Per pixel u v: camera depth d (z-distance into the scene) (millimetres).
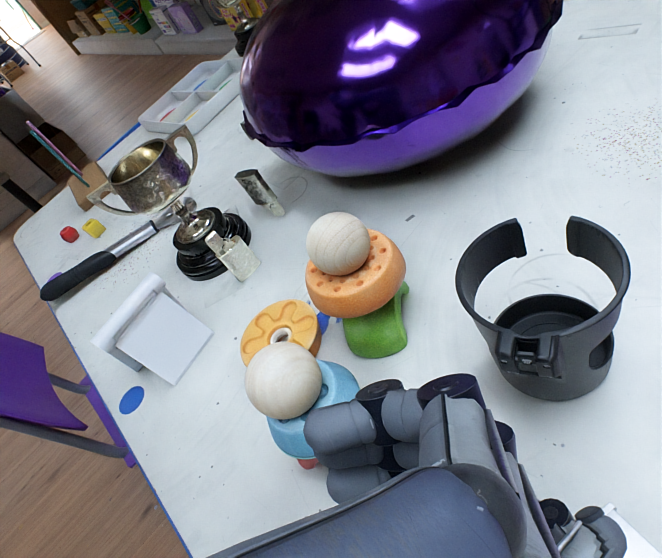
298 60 402
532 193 427
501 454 79
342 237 317
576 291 348
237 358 451
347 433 112
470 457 72
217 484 371
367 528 56
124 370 511
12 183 2355
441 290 401
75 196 859
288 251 524
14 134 3216
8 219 2800
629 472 264
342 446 113
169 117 913
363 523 56
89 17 4872
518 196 432
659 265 334
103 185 481
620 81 474
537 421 301
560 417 297
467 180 475
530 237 397
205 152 792
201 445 402
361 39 375
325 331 426
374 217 499
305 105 406
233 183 680
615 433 279
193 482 381
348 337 384
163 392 464
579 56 528
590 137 442
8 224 2808
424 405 99
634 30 516
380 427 112
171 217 681
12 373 753
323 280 348
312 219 543
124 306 436
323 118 404
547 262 374
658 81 451
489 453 77
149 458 417
